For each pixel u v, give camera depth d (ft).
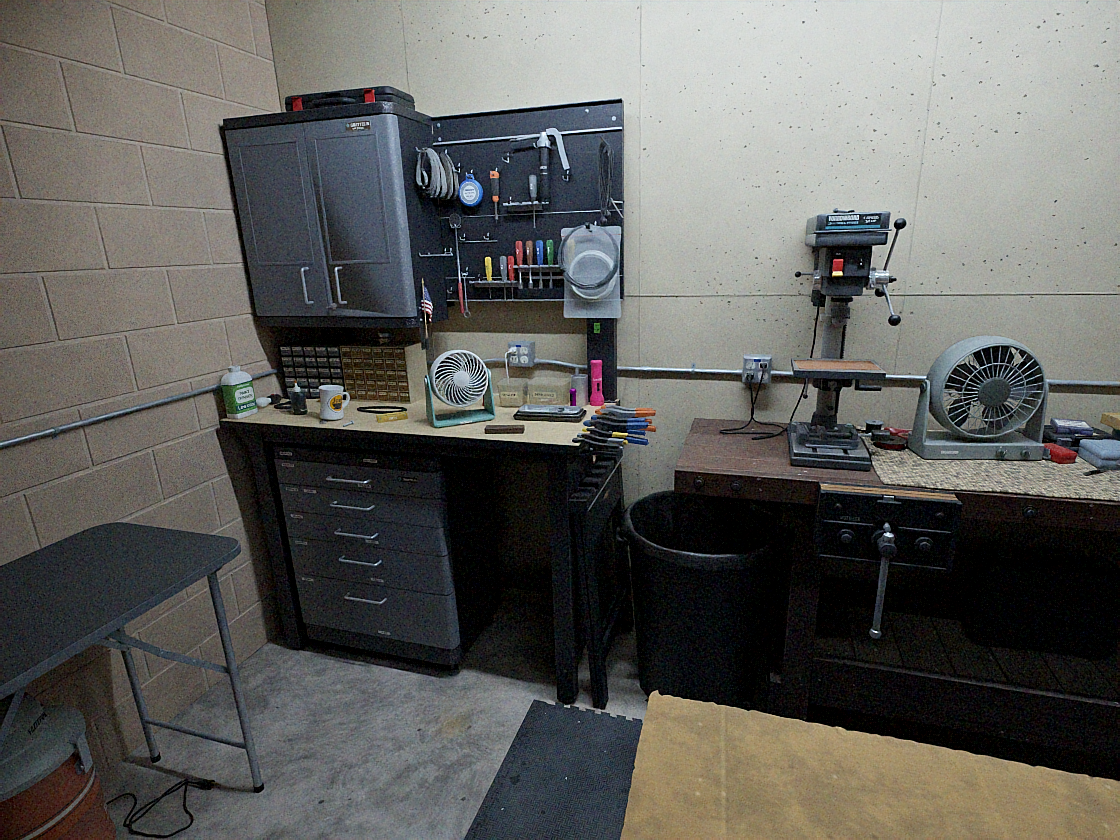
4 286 5.549
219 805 6.285
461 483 7.720
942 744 6.774
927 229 6.699
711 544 8.179
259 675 8.207
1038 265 6.495
